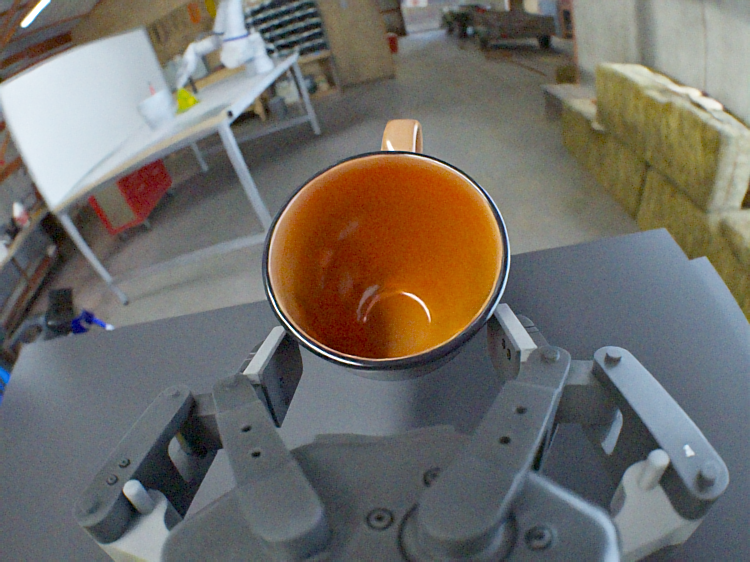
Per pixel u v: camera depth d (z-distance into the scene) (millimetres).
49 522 180
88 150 1704
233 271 1907
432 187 149
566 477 169
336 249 179
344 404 245
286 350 126
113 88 1894
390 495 56
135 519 53
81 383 319
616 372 73
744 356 162
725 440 132
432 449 66
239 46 1675
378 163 144
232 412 75
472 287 161
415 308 210
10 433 276
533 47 4863
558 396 71
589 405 81
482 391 227
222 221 2380
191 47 1715
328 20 3656
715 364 173
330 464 65
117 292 1898
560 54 4293
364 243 189
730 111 771
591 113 1636
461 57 4670
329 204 155
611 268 268
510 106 2769
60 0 2022
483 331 260
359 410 239
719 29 595
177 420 83
